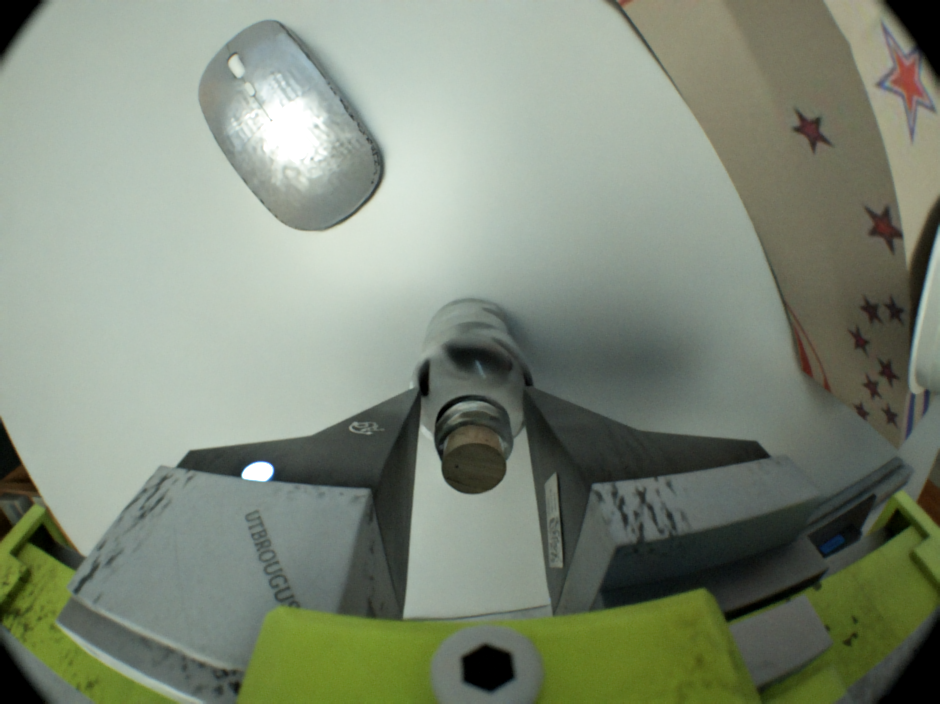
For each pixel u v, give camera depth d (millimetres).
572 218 163
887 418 113
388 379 188
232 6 121
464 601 248
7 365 190
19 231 152
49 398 199
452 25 133
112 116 135
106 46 117
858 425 204
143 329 179
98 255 163
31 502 621
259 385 190
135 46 121
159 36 122
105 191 151
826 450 210
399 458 71
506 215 163
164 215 158
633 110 145
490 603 249
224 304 175
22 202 145
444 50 137
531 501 214
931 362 69
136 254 165
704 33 101
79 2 96
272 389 191
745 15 79
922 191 61
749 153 130
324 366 186
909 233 69
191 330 180
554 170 156
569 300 175
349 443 66
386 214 163
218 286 172
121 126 138
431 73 141
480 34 134
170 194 155
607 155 153
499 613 254
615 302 175
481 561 231
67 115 129
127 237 161
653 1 106
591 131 149
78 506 241
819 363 163
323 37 133
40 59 106
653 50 129
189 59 130
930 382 74
